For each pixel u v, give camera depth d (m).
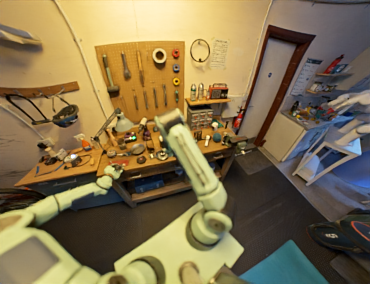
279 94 1.740
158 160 1.020
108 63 0.829
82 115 1.038
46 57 0.676
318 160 1.845
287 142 1.924
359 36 1.377
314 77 1.632
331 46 1.332
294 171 1.961
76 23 0.624
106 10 0.628
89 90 0.924
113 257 1.048
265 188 1.727
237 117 1.633
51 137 1.045
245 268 0.990
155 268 0.356
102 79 0.908
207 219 0.386
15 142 0.952
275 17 0.923
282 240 1.154
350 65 1.654
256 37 1.014
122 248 1.126
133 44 0.800
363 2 1.117
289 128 1.839
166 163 1.030
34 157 1.108
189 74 1.120
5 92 0.720
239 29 0.932
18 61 0.659
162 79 1.056
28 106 0.813
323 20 1.080
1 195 1.303
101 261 1.009
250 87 1.428
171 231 0.507
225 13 0.819
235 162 2.159
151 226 1.337
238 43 1.023
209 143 1.205
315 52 1.315
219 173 1.696
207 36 0.922
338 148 1.218
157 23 0.765
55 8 0.578
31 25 0.594
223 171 1.587
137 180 1.413
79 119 1.050
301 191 1.635
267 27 0.964
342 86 1.737
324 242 1.042
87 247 1.088
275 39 1.157
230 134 1.173
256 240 1.188
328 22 1.112
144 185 1.375
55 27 0.612
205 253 0.437
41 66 0.696
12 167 1.101
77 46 0.695
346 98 1.219
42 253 0.246
